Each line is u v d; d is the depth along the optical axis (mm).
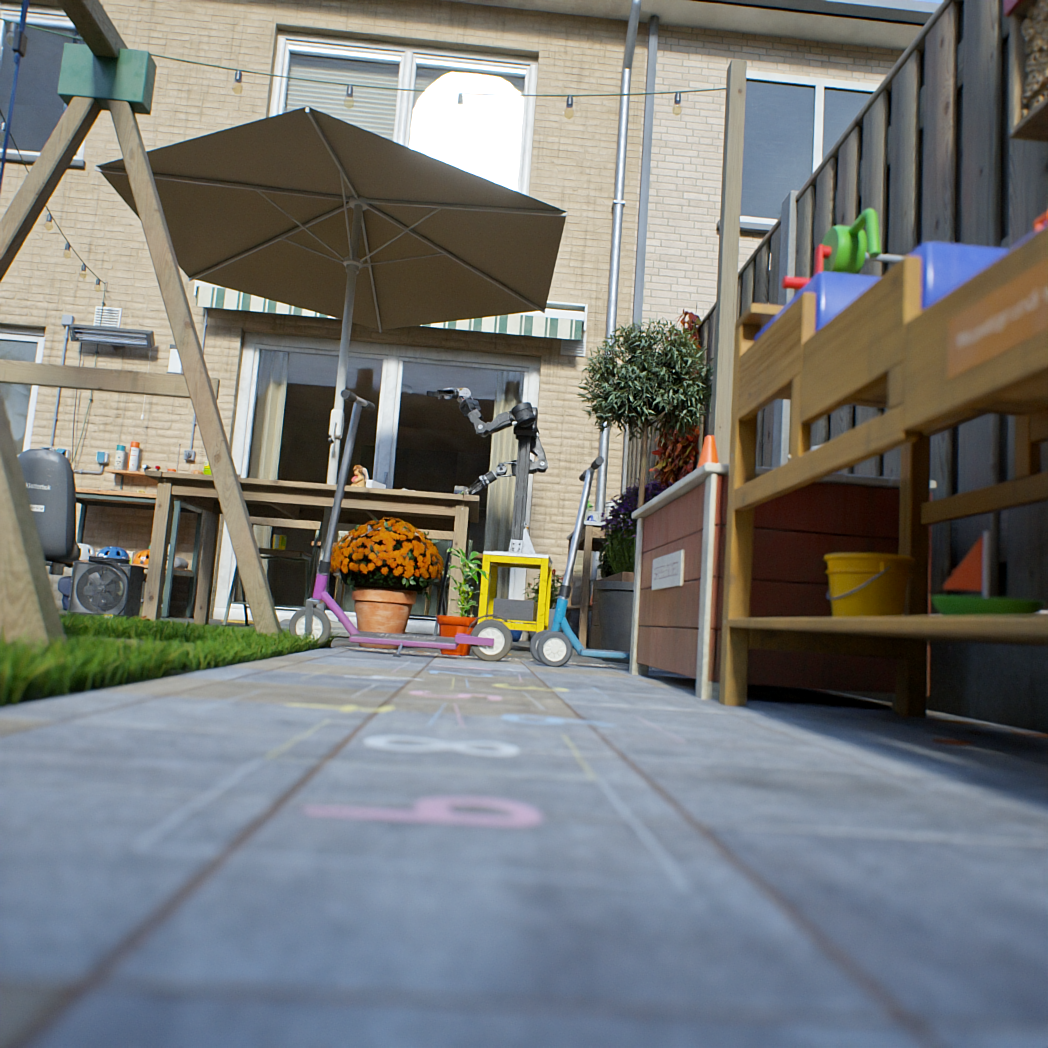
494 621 2787
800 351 1404
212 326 6590
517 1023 284
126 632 2594
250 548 2830
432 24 6979
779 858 525
